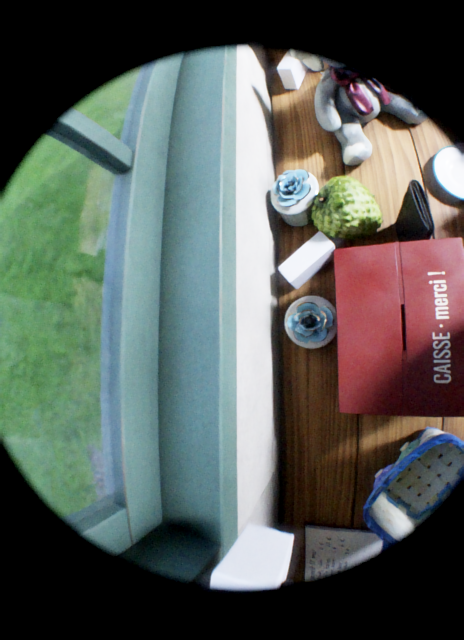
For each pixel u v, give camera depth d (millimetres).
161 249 276
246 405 320
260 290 391
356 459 403
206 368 240
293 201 408
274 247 484
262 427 376
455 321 262
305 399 448
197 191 261
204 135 265
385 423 389
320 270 455
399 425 380
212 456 230
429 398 267
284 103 510
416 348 278
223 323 242
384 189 415
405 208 328
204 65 280
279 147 507
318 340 371
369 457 394
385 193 414
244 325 323
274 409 442
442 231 371
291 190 398
